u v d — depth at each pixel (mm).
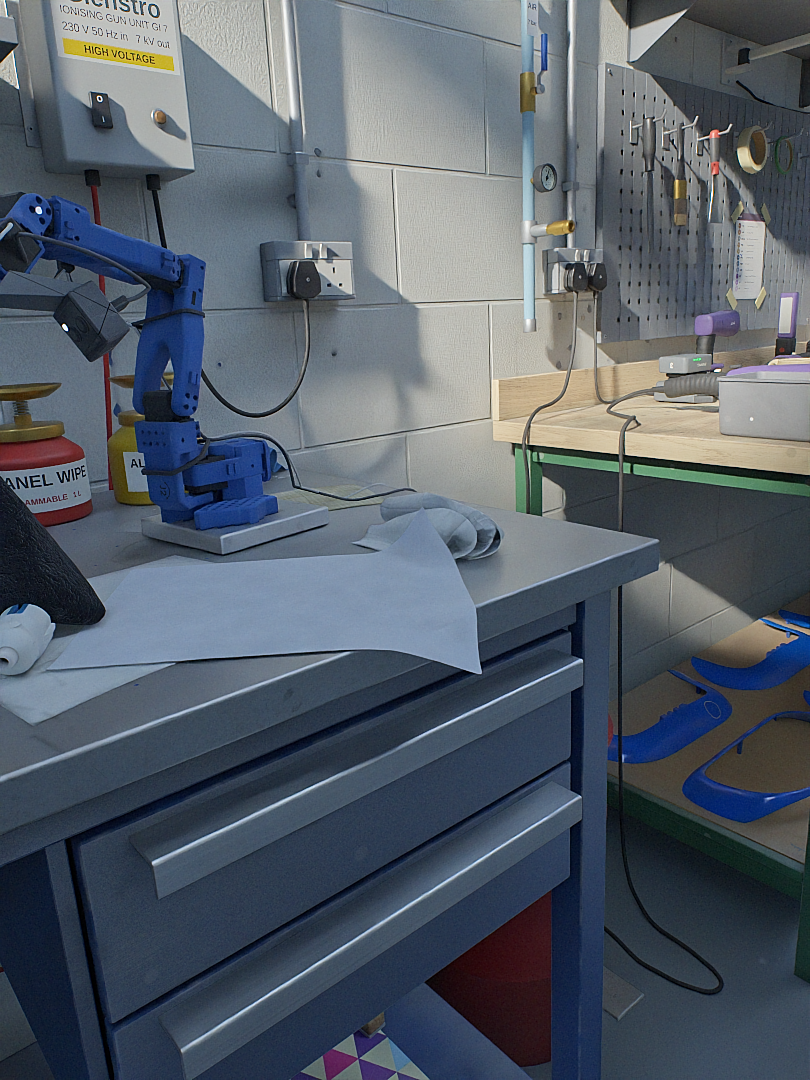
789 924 1466
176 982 503
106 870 459
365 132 1302
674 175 1821
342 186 1292
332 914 577
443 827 642
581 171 1649
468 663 530
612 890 1574
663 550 2102
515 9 1461
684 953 1412
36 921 520
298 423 1316
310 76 1223
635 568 698
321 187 1268
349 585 632
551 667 656
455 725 579
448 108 1402
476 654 541
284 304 1261
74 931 470
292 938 557
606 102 1632
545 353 1674
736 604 2419
